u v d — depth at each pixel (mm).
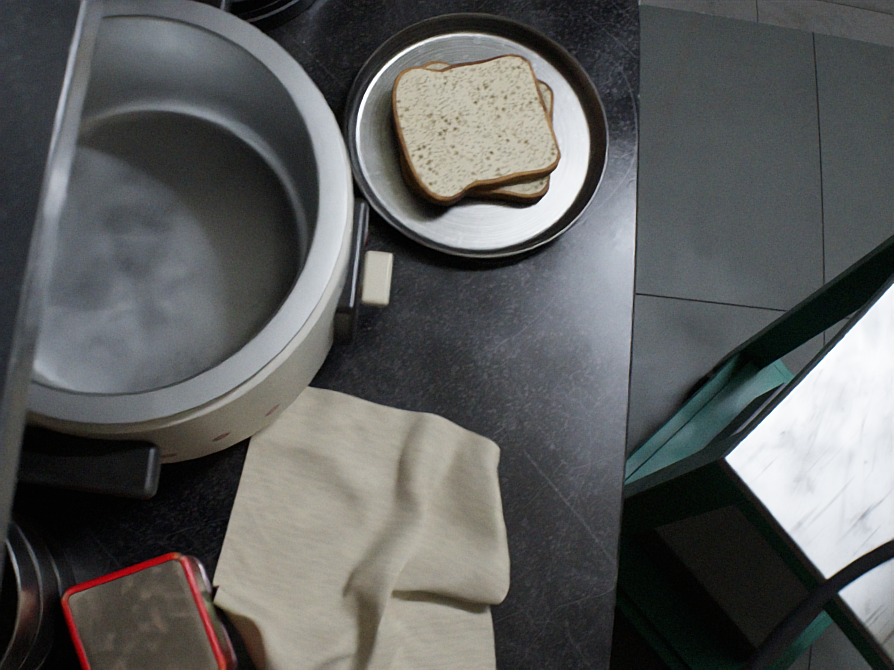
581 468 748
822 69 1748
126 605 651
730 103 1731
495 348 771
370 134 812
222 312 717
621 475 746
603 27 836
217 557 736
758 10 1777
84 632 647
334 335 717
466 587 709
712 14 1774
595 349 770
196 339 712
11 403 331
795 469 737
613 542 734
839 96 1734
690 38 1762
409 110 788
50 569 669
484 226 792
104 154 747
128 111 751
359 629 716
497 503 720
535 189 784
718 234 1672
